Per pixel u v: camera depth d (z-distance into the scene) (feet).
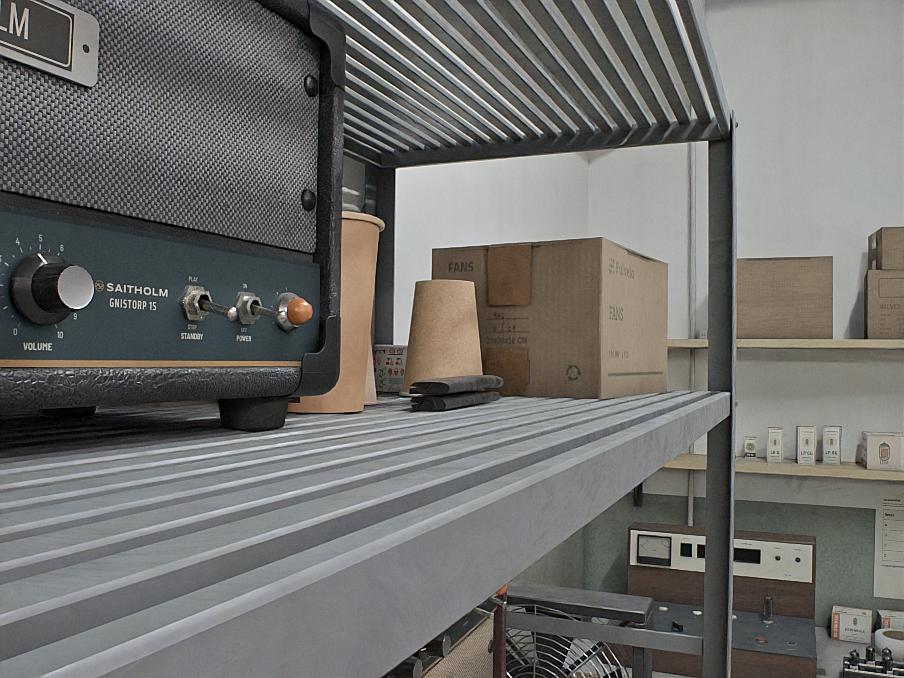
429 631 0.606
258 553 0.544
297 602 0.445
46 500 0.679
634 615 3.548
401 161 3.975
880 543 7.165
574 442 1.310
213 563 0.502
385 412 1.825
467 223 5.324
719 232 3.408
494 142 3.779
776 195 7.597
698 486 7.837
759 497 7.607
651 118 8.088
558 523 0.930
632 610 3.558
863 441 6.993
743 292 7.015
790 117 7.556
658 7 2.283
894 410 7.154
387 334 4.039
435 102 3.231
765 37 7.656
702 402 2.431
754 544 6.933
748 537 6.974
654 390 3.095
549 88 3.004
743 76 7.734
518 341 2.723
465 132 3.613
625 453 1.287
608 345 2.627
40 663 0.310
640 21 2.383
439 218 4.911
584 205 8.207
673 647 3.459
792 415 7.504
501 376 2.745
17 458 0.935
